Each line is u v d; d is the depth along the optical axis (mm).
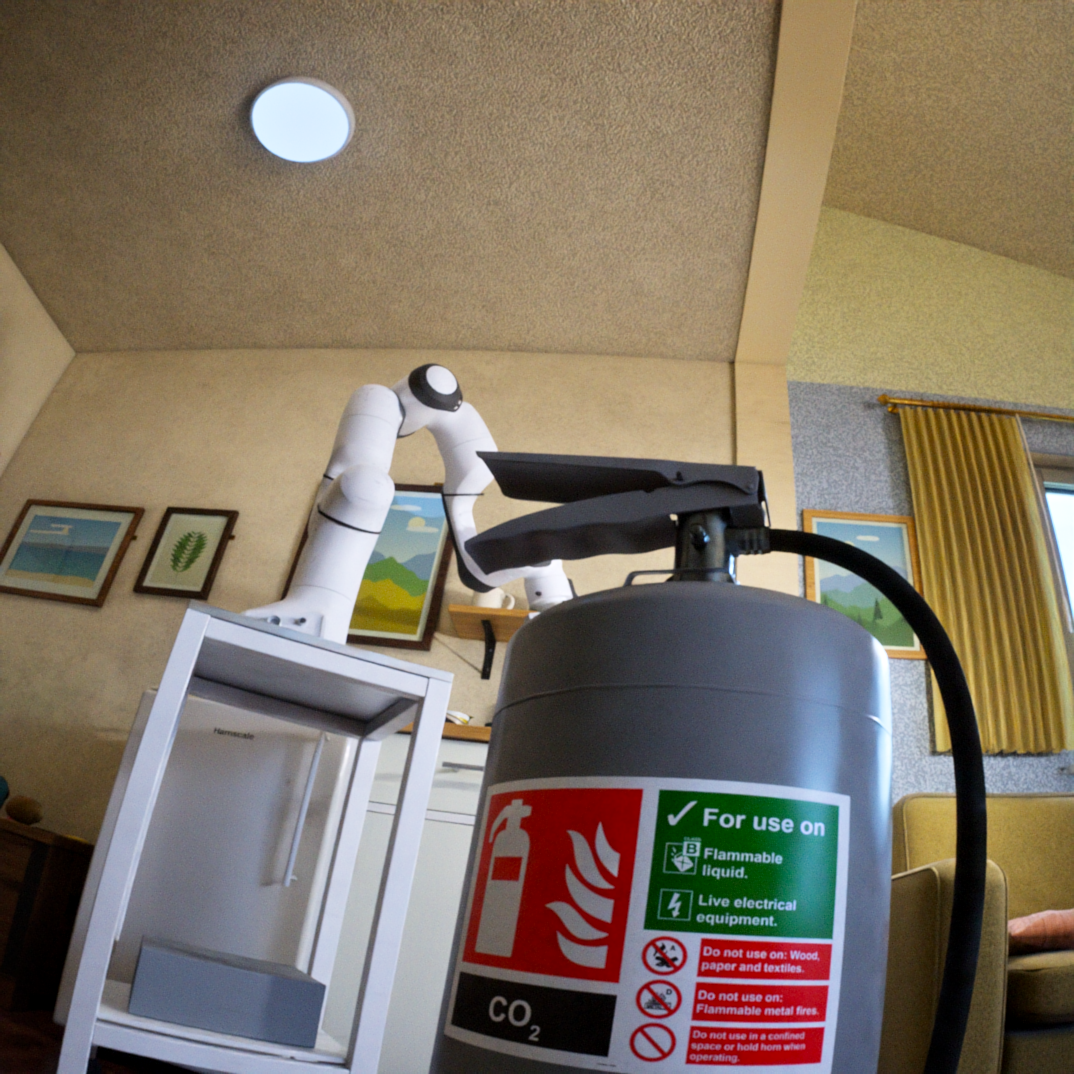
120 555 2416
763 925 270
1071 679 2015
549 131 1989
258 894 1331
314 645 1097
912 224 3104
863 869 299
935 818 1540
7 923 1386
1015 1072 820
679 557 462
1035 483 2226
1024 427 2472
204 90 1925
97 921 805
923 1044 874
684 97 1838
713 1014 250
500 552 516
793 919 273
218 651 1189
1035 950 1014
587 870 294
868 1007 272
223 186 2246
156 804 1438
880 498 2353
